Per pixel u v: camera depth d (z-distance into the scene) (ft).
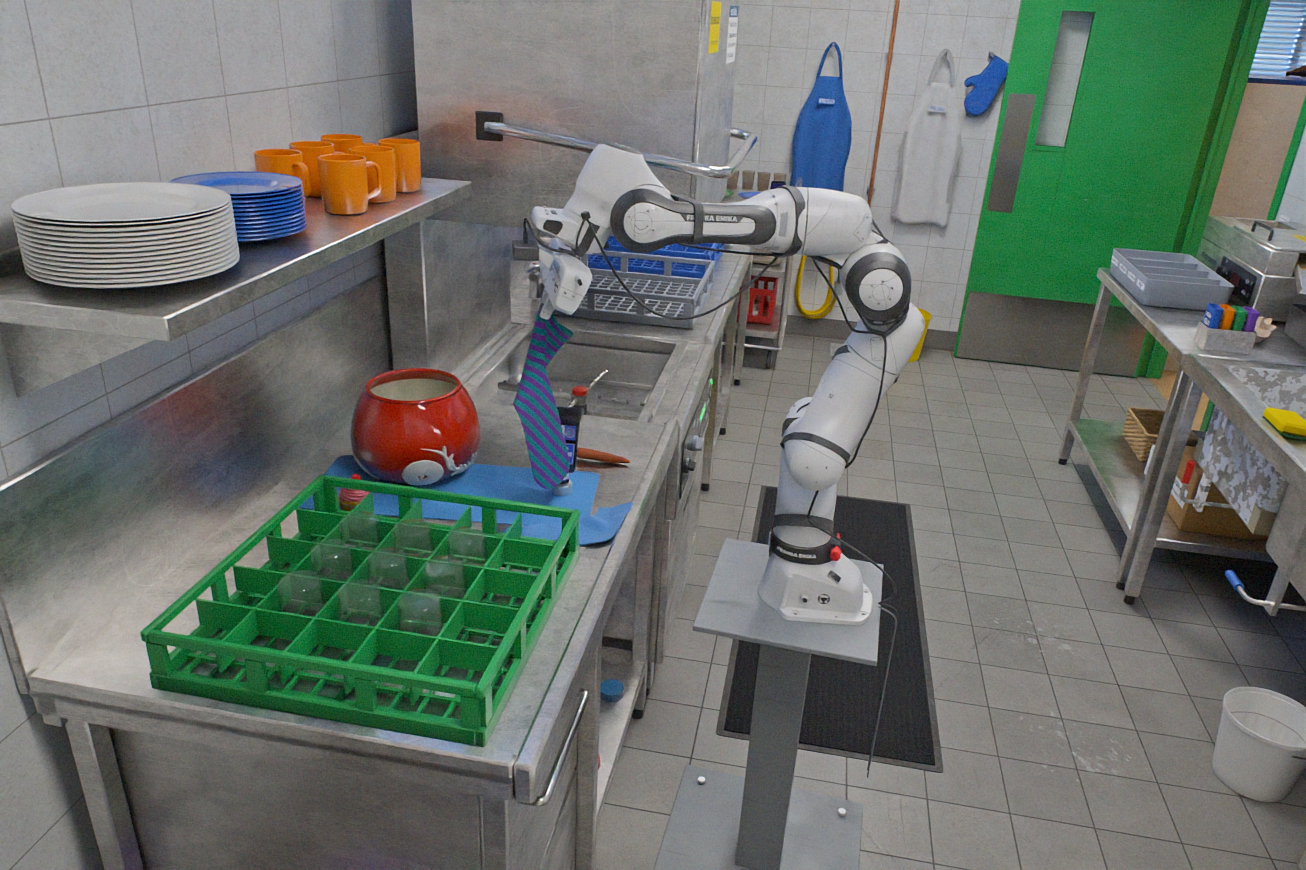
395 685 4.505
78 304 3.700
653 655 8.387
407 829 4.524
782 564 5.898
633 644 8.118
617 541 5.666
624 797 7.623
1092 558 11.406
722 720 8.490
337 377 6.886
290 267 4.416
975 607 10.333
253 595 5.045
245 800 4.658
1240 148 16.150
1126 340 17.098
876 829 7.448
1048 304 17.148
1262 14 14.844
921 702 8.826
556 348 5.615
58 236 3.662
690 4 6.193
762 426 14.541
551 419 5.748
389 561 5.054
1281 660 9.722
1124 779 8.074
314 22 6.145
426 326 7.503
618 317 9.784
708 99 6.744
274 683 4.477
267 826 4.706
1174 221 16.151
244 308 5.767
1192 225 16.217
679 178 6.660
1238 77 15.247
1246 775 7.869
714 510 12.042
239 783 4.616
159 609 4.958
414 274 7.335
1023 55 15.659
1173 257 12.293
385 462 6.070
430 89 6.735
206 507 5.524
